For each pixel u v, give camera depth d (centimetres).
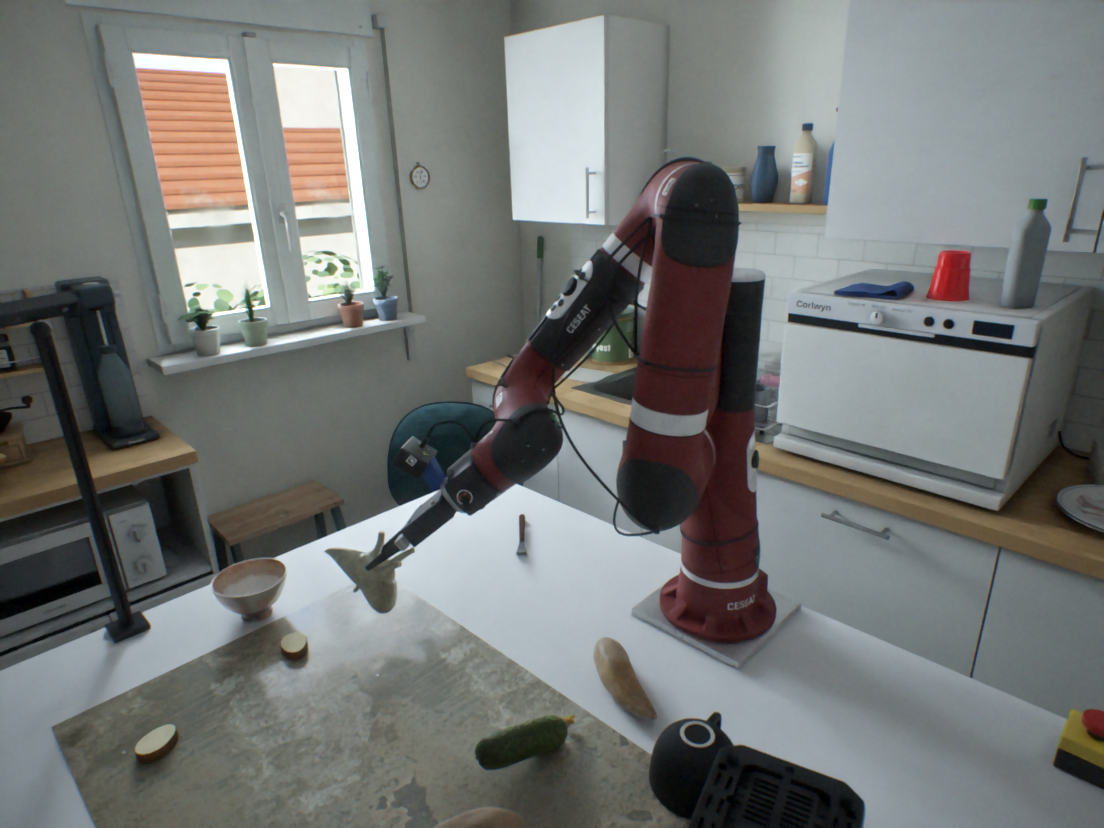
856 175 176.9
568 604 131.3
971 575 156.7
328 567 145.8
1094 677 143.9
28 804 92.7
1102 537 144.0
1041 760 95.0
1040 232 143.4
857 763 95.3
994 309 149.0
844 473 176.2
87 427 220.3
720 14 226.9
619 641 120.8
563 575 140.6
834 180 181.2
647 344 91.2
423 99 275.1
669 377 90.1
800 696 107.4
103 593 199.5
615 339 271.8
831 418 175.4
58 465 194.7
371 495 301.9
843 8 199.9
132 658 120.1
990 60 150.6
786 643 119.2
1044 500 159.8
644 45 234.7
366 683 112.6
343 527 260.8
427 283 296.4
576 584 137.5
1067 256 176.5
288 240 241.5
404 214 281.1
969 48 152.8
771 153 216.9
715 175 84.2
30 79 191.9
